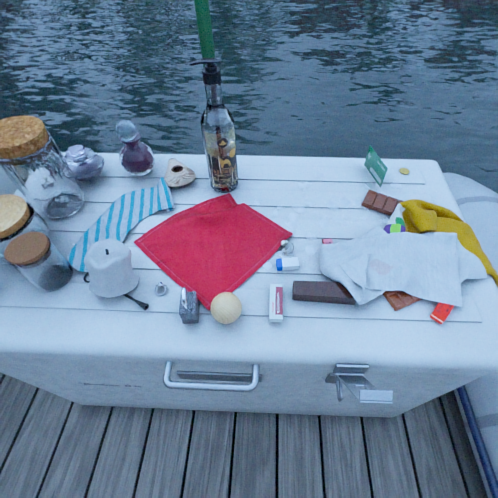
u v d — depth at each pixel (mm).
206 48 1660
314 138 2582
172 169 746
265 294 554
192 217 652
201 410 956
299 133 2626
